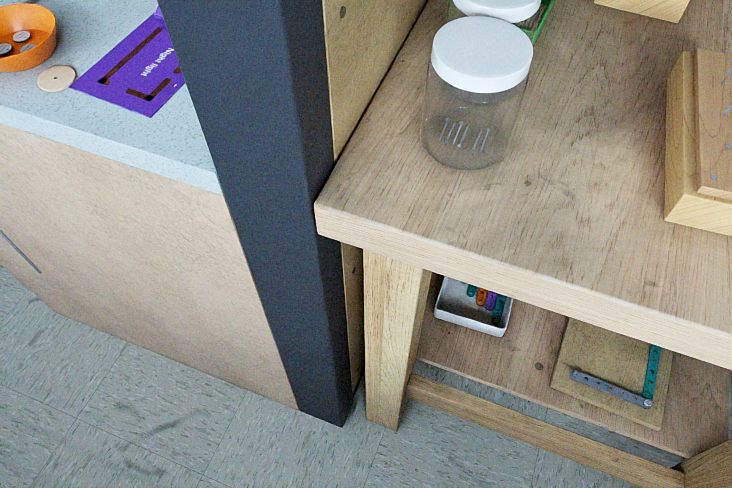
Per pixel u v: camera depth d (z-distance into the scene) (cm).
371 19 51.1
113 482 108.3
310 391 100.6
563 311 49.1
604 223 49.3
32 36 64.0
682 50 62.8
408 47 63.2
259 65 38.9
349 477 108.7
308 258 59.4
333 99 48.1
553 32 64.7
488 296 102.5
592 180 52.1
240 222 58.7
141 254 77.4
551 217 49.7
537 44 63.5
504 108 57.6
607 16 66.4
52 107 57.8
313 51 40.9
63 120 56.8
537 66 61.3
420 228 49.1
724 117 50.1
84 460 110.6
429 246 48.9
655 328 46.0
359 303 88.9
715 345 44.8
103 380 119.8
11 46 62.4
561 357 94.9
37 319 127.9
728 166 46.8
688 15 66.5
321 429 113.8
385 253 52.6
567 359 94.7
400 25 61.1
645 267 46.8
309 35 39.3
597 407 91.6
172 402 117.1
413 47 63.2
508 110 57.4
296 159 46.1
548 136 55.3
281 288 68.5
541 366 95.6
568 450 91.8
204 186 55.5
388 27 57.0
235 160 49.6
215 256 68.3
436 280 105.2
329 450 111.5
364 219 49.7
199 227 63.4
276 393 111.2
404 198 51.0
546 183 51.9
